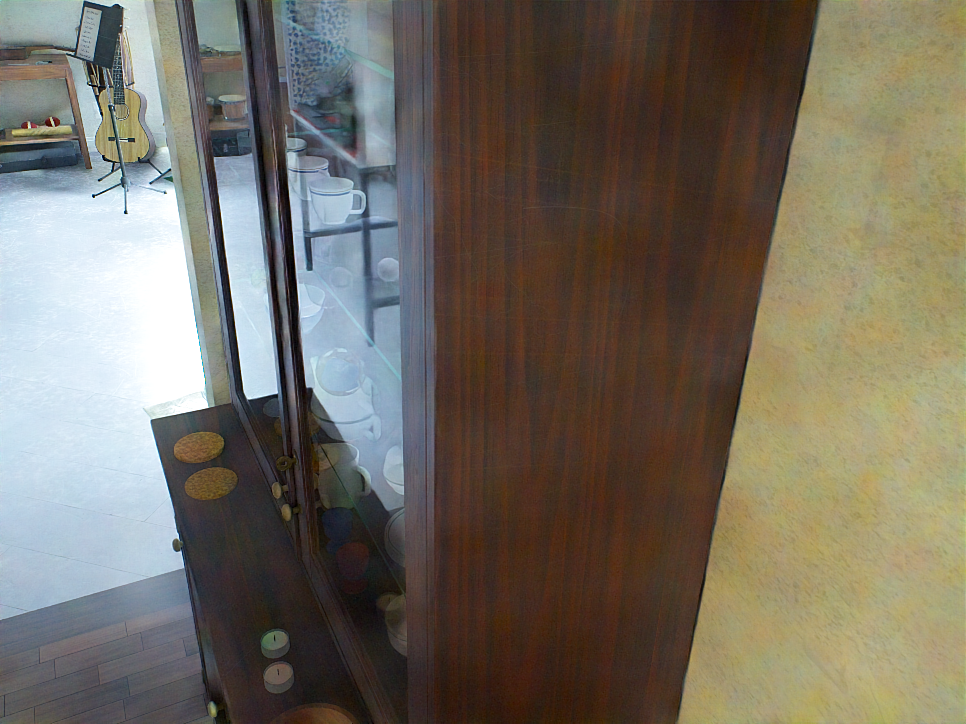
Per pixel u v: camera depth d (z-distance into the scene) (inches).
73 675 87.48
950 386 24.78
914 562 27.14
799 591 32.14
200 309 82.05
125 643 91.21
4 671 87.79
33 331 152.93
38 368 141.50
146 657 89.64
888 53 24.56
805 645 32.43
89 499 112.07
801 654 32.74
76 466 118.27
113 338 151.49
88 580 99.21
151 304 164.12
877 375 26.99
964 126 22.95
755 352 31.75
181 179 75.95
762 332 31.21
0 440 123.25
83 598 96.73
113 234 195.82
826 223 27.65
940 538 26.10
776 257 29.88
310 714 41.86
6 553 102.86
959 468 25.04
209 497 58.84
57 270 176.90
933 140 23.81
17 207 209.45
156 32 71.06
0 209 207.78
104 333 153.06
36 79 224.77
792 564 32.19
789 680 33.67
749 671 35.84
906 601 27.73
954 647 26.45
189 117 73.99
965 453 24.77
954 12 22.64
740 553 34.84
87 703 84.59
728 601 36.19
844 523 29.44
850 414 28.27
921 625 27.39
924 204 24.41
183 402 133.24
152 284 172.28
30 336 151.24
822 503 30.18
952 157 23.41
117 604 96.04
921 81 23.81
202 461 62.67
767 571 33.55
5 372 140.07
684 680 40.48
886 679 29.16
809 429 30.05
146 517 109.18
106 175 232.49
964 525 25.27
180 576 100.08
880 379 26.92
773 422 31.61
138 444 123.24
